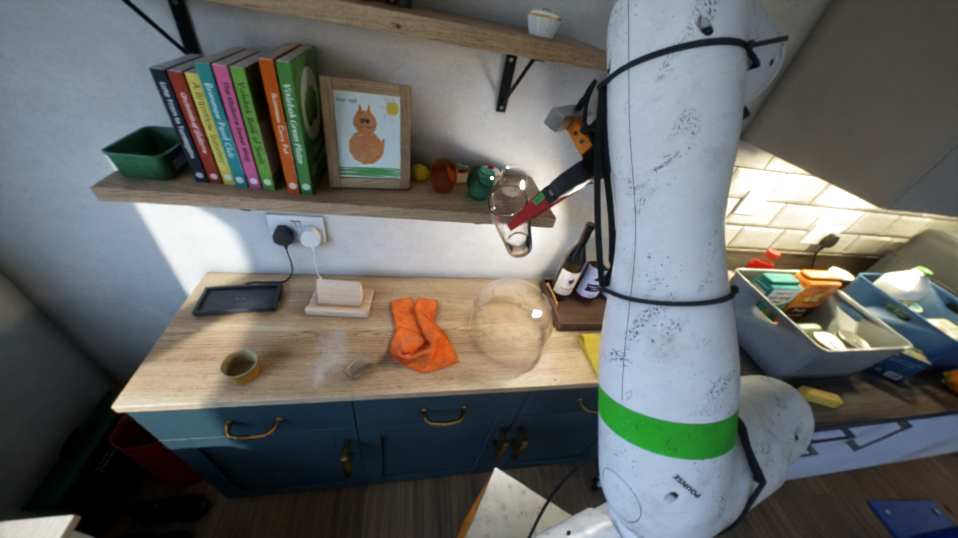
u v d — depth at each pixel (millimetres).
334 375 793
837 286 968
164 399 688
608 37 282
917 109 598
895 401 916
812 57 762
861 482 1672
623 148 277
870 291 1082
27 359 947
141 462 1073
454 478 1384
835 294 1010
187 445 819
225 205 620
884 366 970
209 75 510
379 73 699
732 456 285
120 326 1067
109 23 584
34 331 964
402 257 1045
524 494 824
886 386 956
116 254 892
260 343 824
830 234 1243
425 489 1336
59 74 620
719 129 241
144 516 1117
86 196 778
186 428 763
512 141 842
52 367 1018
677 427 272
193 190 605
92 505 1034
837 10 717
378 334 905
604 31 706
